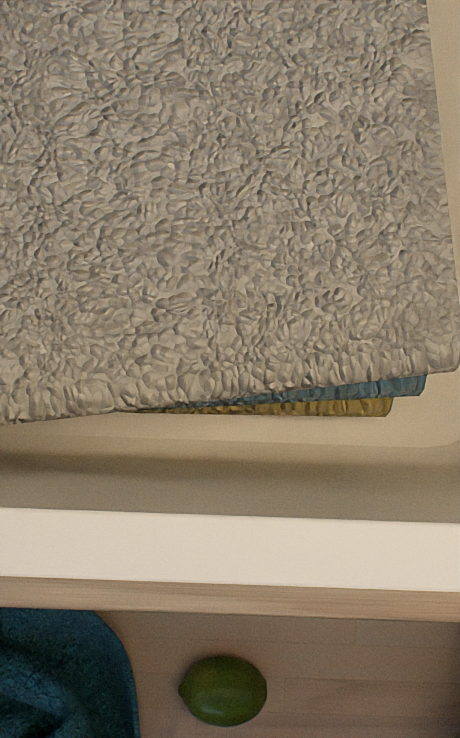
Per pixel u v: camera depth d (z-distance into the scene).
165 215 0.431
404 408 0.494
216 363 0.427
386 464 0.488
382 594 0.495
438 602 0.495
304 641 1.267
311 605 0.495
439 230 0.430
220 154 0.432
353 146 0.431
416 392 0.456
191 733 1.262
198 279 0.429
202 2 0.434
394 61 0.432
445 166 0.498
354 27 0.432
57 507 0.362
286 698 1.264
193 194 0.431
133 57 0.434
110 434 0.493
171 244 0.430
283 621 1.268
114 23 0.435
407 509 0.382
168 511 0.362
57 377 0.428
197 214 0.431
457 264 0.496
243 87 0.433
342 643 1.267
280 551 0.357
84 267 0.431
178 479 0.432
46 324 0.429
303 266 0.429
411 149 0.431
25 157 0.434
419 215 0.430
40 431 0.493
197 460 0.487
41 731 1.221
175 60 0.434
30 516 0.357
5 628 1.242
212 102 0.433
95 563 0.356
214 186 0.431
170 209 0.431
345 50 0.432
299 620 1.268
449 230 0.431
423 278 0.428
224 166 0.432
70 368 0.428
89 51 0.435
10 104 0.435
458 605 0.495
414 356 0.429
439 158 0.432
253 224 0.430
